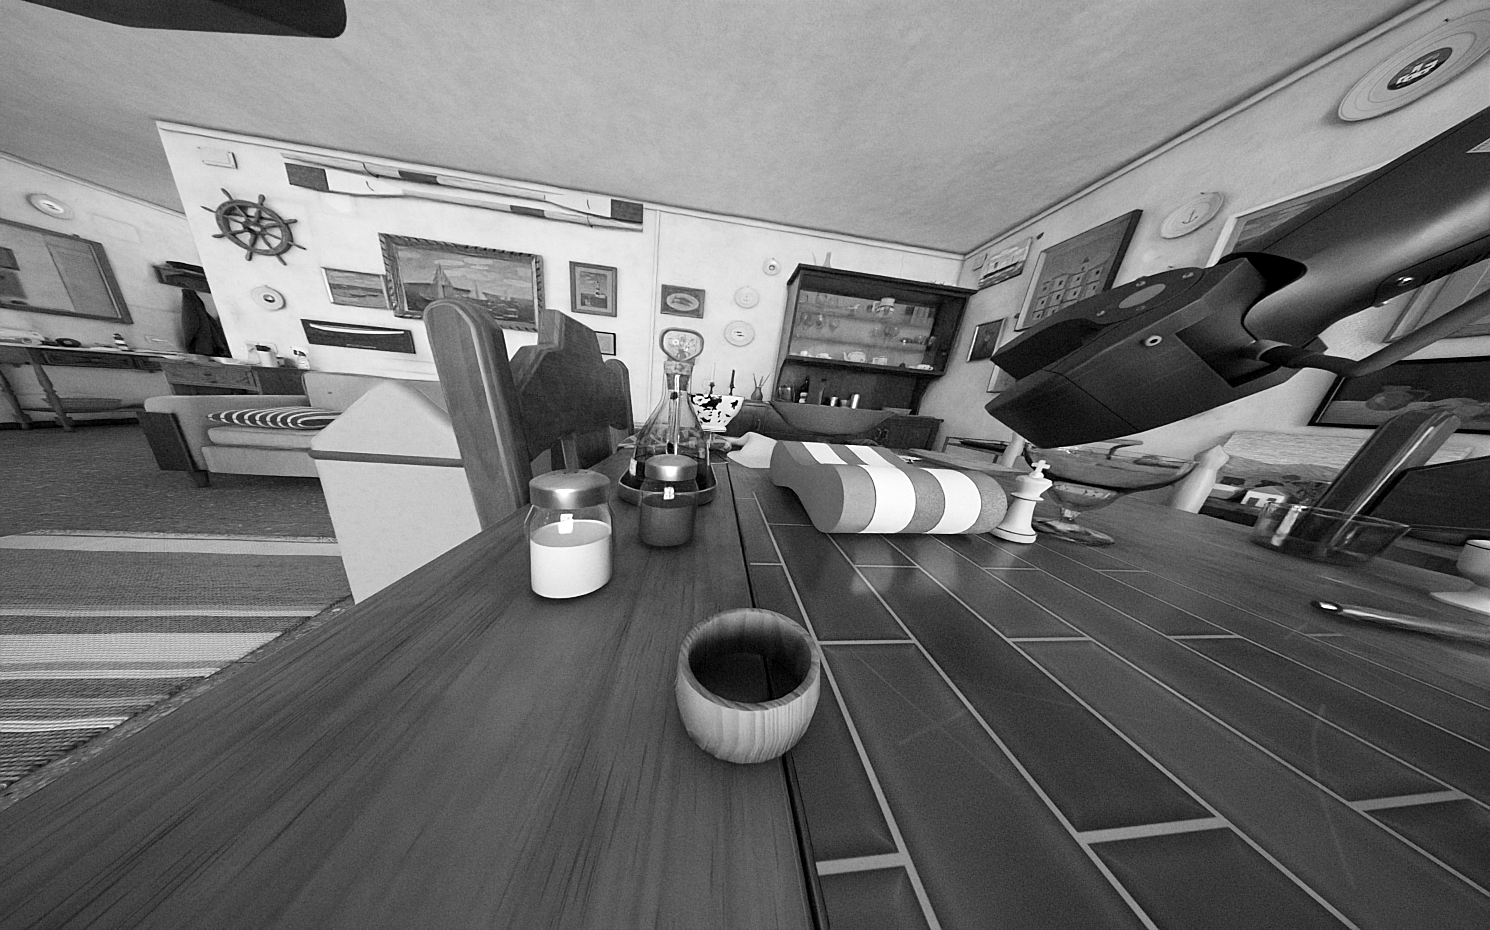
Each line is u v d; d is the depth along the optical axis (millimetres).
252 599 944
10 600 864
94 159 2267
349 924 63
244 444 1646
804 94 1326
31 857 68
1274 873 82
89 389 2687
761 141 1586
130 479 1712
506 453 290
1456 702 146
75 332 2602
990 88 1235
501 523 243
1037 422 222
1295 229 151
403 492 808
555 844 77
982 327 2253
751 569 206
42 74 1570
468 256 2158
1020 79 1193
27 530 1186
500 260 2184
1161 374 180
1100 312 198
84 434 2450
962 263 2532
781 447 405
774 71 1244
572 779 90
